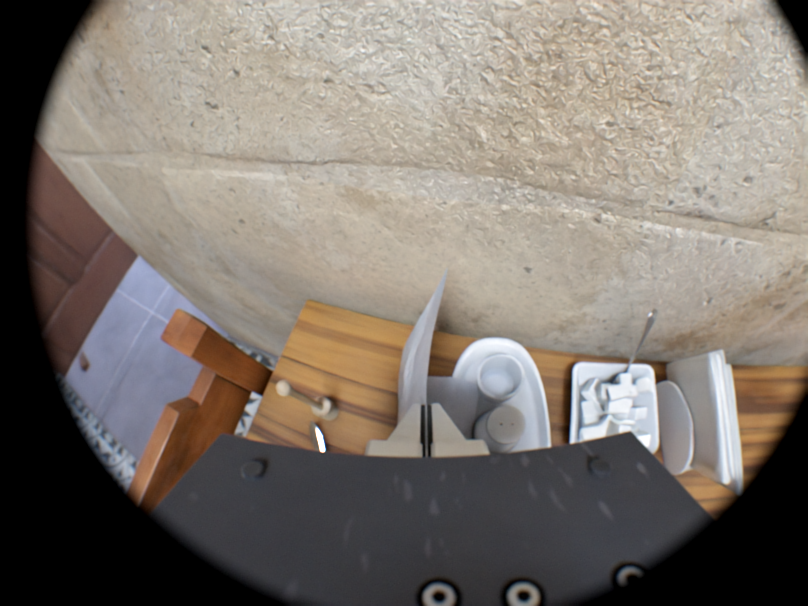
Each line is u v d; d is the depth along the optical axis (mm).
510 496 60
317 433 261
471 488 63
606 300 264
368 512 55
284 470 65
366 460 73
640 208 182
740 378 253
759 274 186
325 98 180
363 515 54
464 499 60
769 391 233
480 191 209
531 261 248
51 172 815
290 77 173
